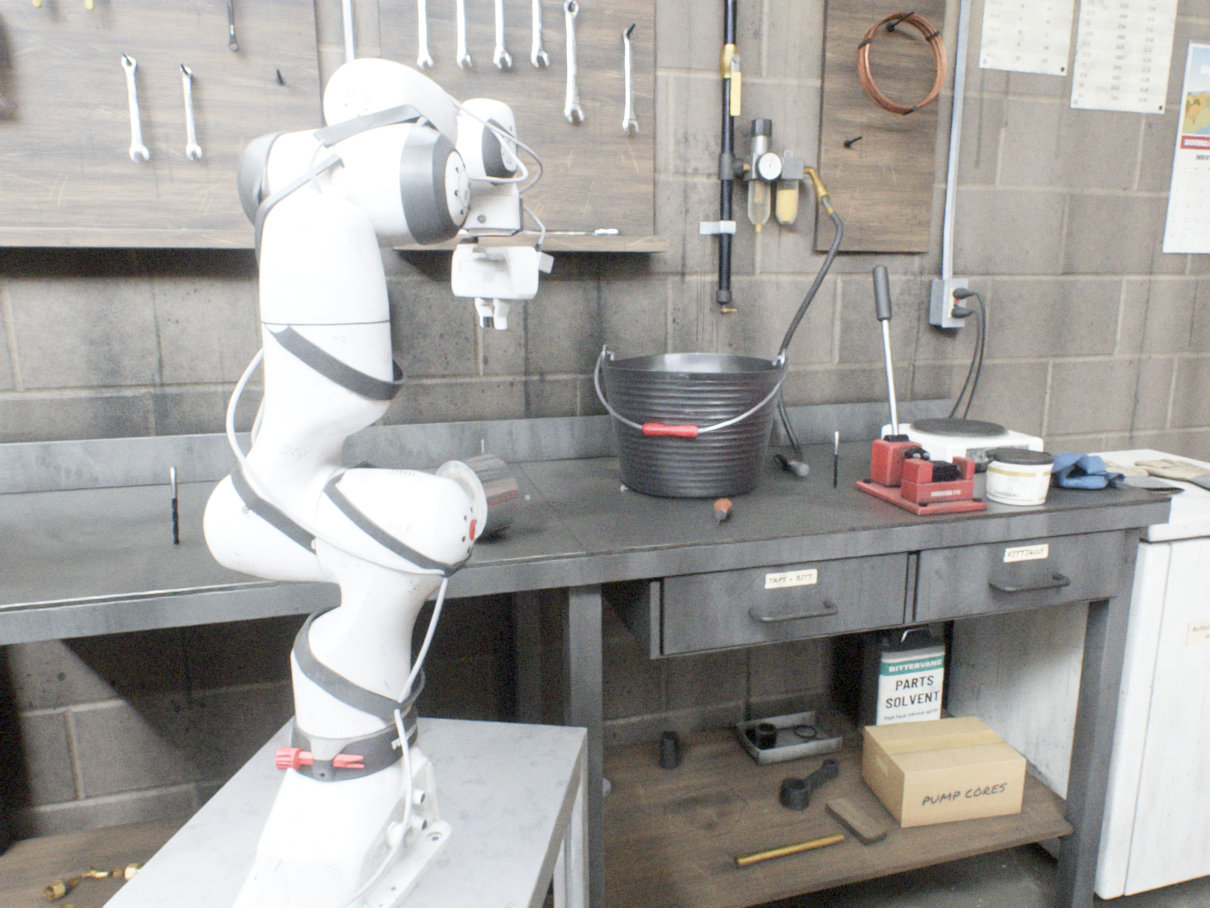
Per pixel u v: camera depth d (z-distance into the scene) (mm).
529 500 1513
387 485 793
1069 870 1729
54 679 1662
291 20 1537
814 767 1912
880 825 1712
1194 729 1755
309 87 1566
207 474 1642
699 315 1892
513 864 858
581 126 1719
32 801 1694
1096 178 2119
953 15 1923
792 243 1921
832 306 1981
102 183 1504
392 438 1728
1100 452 2295
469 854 873
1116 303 2212
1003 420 2183
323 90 1592
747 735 2038
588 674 1312
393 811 828
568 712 1333
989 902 1821
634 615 1386
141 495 1543
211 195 1556
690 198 1834
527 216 1723
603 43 1699
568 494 1555
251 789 982
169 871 847
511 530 1338
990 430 1773
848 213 1923
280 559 794
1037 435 2223
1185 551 1648
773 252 1912
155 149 1516
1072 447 2265
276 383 762
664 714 2072
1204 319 2307
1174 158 2173
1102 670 1621
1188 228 2222
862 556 1387
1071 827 1709
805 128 1876
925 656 1968
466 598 1868
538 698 1866
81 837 1672
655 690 2049
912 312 2045
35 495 1542
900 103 1907
